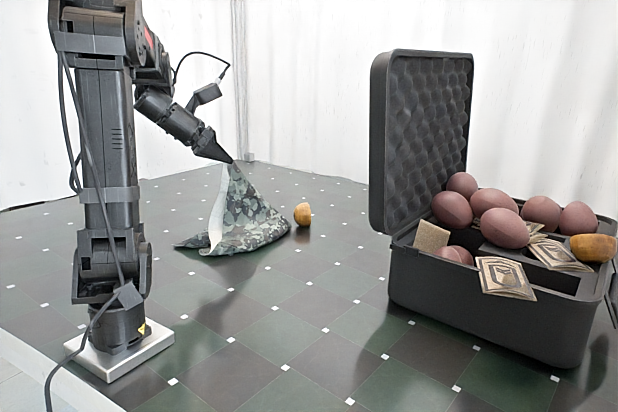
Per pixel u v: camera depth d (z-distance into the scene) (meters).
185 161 1.409
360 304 0.690
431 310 0.648
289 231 0.959
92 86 0.504
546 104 1.028
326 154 1.402
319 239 0.924
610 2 0.935
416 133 0.708
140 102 0.765
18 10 0.959
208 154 0.858
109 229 0.511
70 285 0.715
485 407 0.503
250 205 0.910
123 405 0.485
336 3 1.252
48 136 1.047
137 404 0.487
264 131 1.532
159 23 1.231
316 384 0.522
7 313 0.641
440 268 0.621
